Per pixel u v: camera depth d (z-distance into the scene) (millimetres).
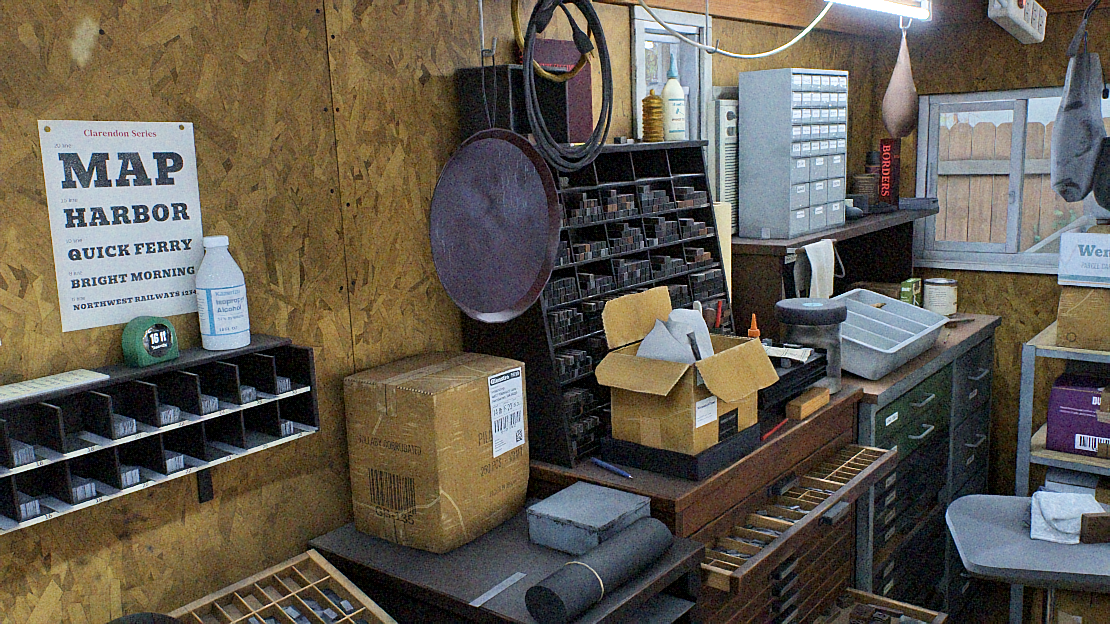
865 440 2447
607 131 1530
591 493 1747
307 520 1752
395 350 1884
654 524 1610
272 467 1681
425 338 1946
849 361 2540
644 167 2325
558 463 1913
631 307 1964
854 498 2131
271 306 1650
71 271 1382
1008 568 2201
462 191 1506
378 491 1721
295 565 1601
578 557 1504
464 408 1669
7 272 1317
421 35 1867
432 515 1653
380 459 1702
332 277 1747
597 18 1491
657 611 1623
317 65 1682
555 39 2188
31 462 1225
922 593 2812
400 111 1841
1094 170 1976
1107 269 2651
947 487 3030
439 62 1910
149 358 1414
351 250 1776
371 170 1797
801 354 2219
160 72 1461
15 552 1359
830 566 2363
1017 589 2963
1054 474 2936
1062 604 2942
